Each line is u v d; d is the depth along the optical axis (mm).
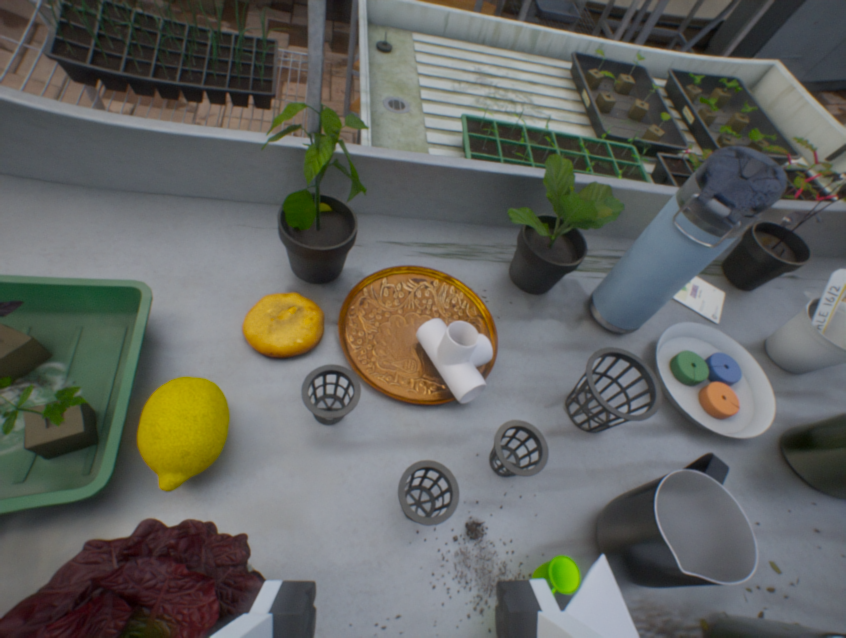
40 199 565
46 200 566
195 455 395
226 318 533
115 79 1027
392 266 627
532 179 641
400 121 1035
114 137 535
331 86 2261
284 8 2551
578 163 1005
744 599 491
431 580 436
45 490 409
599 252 733
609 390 595
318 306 555
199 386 418
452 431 519
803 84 3306
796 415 641
